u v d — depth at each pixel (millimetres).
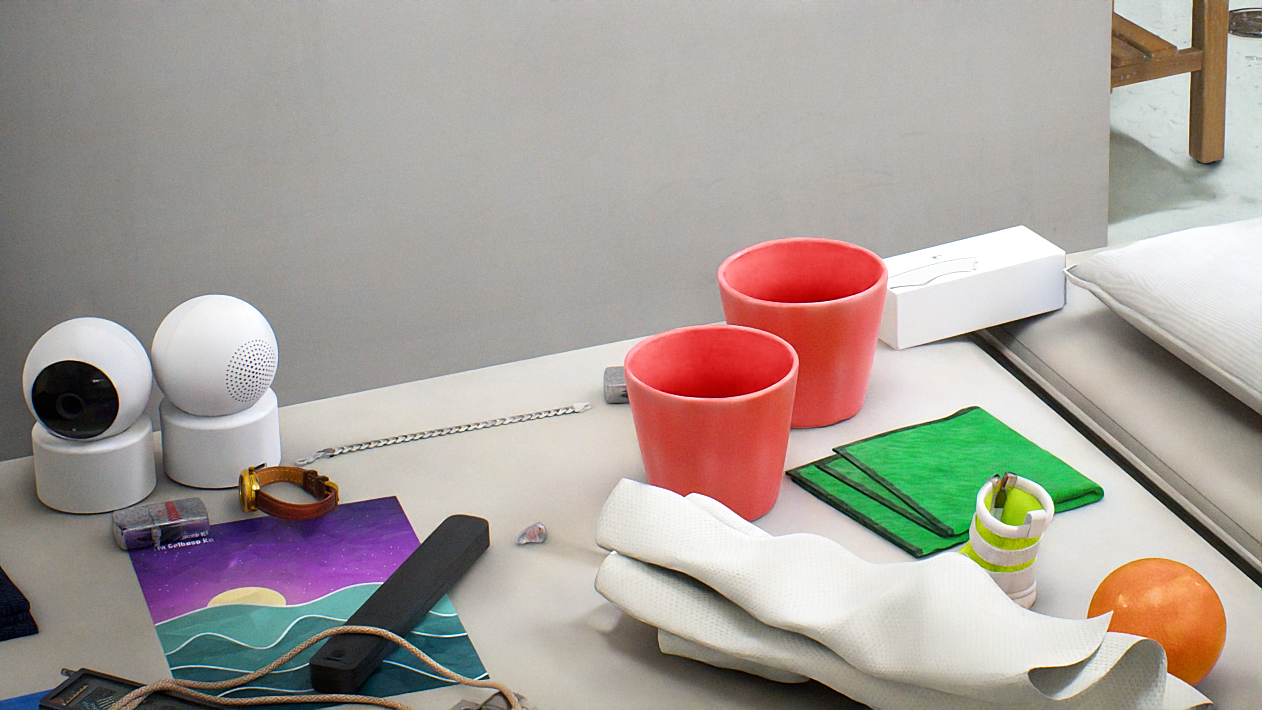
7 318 3412
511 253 3604
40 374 2295
